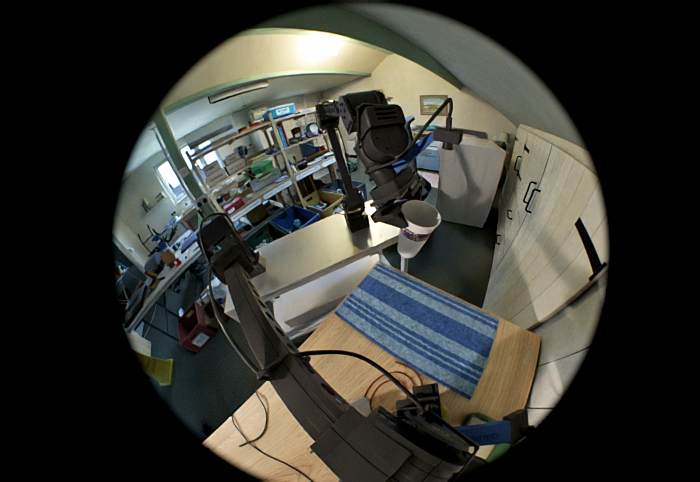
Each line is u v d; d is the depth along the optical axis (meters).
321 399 0.088
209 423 0.542
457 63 0.559
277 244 0.821
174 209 2.148
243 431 0.197
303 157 1.919
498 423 0.085
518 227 0.738
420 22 0.215
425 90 2.309
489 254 1.302
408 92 2.535
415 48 0.653
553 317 0.236
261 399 0.265
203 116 1.555
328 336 0.377
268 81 1.592
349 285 0.987
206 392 0.732
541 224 0.437
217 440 0.159
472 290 1.110
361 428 0.064
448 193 1.499
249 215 1.874
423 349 0.314
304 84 2.409
